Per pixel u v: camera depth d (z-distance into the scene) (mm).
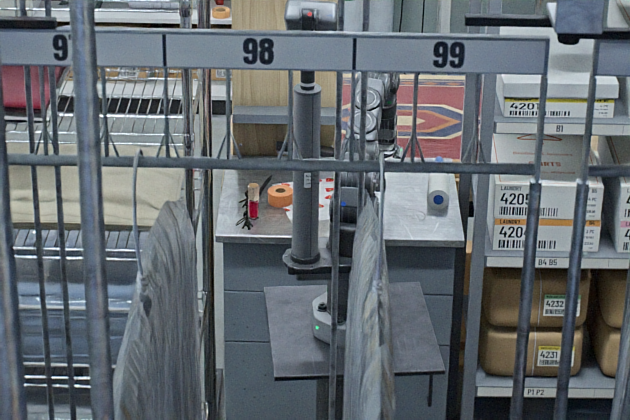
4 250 440
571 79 3350
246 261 3519
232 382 3655
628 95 3373
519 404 1035
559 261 3487
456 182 3934
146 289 1005
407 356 3035
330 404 2048
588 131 950
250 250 3507
